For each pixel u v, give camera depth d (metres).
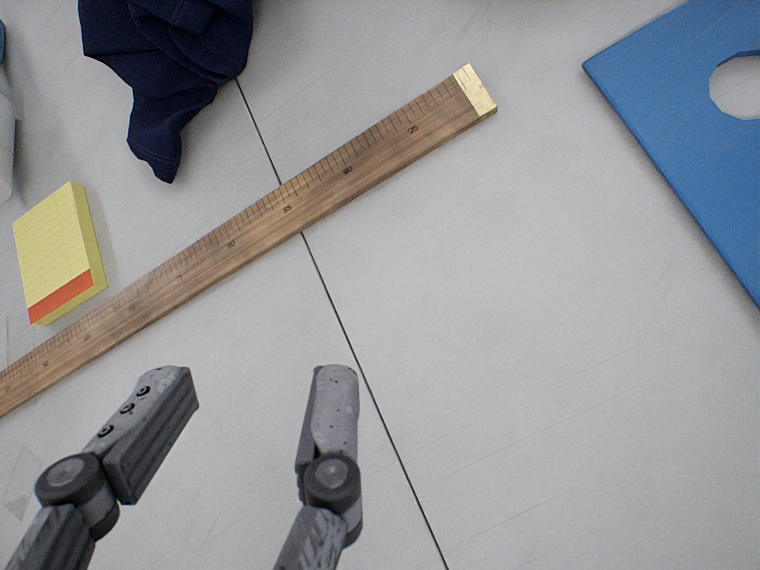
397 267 0.257
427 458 0.236
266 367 0.276
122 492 0.092
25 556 0.069
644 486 0.202
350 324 0.261
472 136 0.254
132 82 0.301
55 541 0.073
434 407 0.238
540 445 0.219
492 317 0.235
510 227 0.239
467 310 0.240
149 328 0.311
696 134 0.209
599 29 0.239
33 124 0.391
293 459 0.261
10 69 0.417
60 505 0.080
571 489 0.211
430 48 0.271
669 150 0.212
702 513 0.193
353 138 0.273
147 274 0.312
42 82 0.396
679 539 0.194
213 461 0.278
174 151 0.305
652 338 0.209
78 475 0.084
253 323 0.284
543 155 0.239
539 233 0.234
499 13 0.260
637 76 0.222
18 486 0.332
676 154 0.210
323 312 0.268
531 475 0.218
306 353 0.268
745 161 0.200
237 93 0.317
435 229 0.253
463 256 0.245
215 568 0.267
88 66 0.378
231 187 0.306
